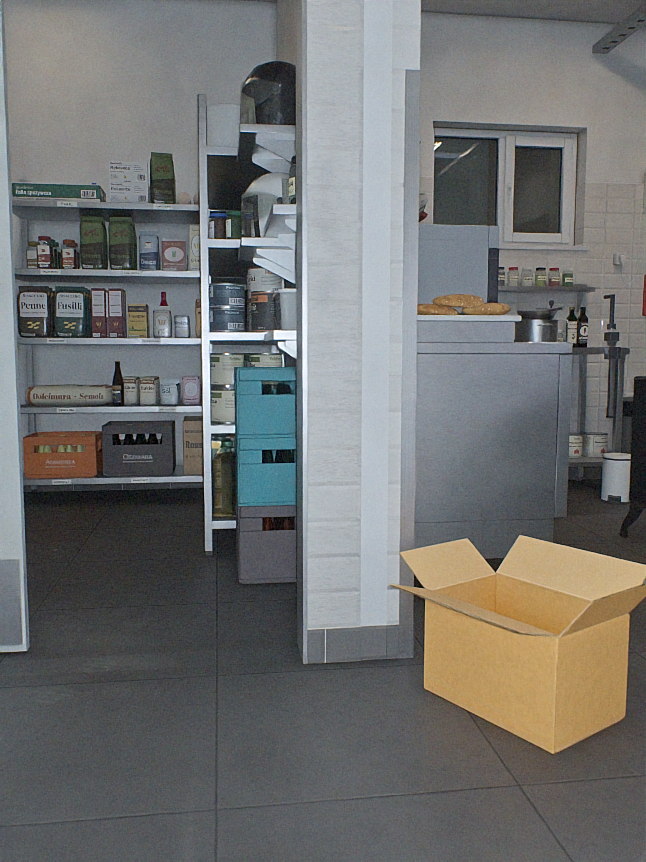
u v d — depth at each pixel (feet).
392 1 6.396
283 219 7.589
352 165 6.488
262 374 8.966
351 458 6.745
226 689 6.341
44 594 8.850
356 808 4.679
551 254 16.465
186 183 15.286
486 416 8.768
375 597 6.906
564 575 6.324
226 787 4.905
